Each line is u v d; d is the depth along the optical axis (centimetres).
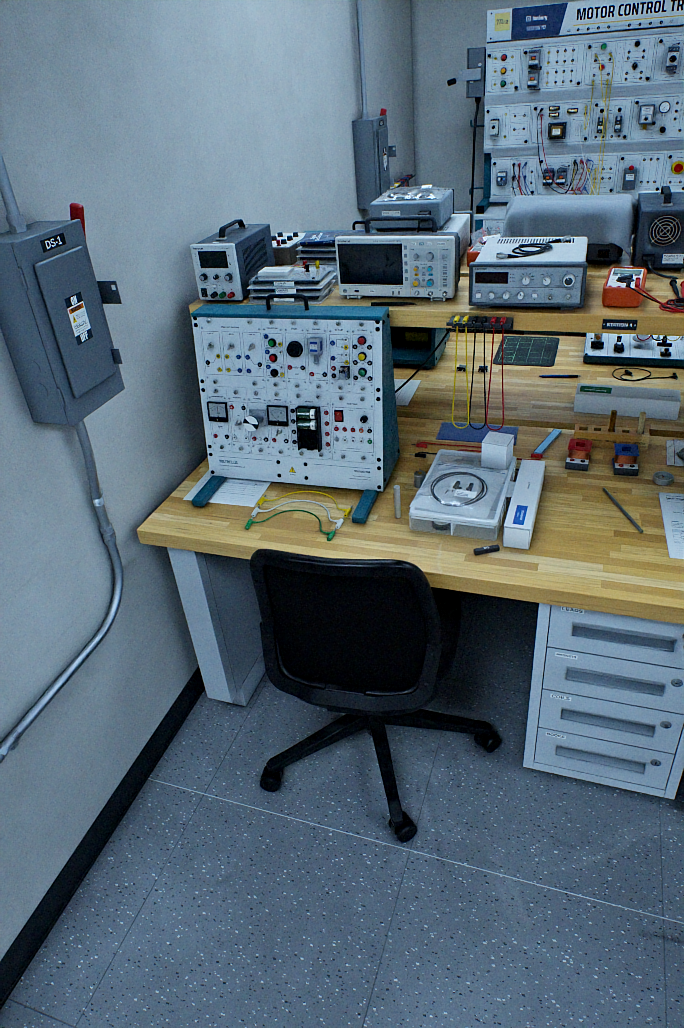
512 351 264.9
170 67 180.7
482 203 363.2
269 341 177.2
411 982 156.5
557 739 179.5
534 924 164.6
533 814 188.2
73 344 141.8
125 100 165.7
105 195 163.0
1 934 157.2
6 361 140.8
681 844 177.7
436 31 376.3
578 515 172.1
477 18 367.2
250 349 178.5
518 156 355.9
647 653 155.4
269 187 241.4
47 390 143.1
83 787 180.1
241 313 177.8
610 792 191.7
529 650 238.8
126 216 171.0
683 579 149.1
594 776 182.4
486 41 371.5
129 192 171.0
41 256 132.1
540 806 190.0
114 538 175.9
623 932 161.4
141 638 198.0
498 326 162.6
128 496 184.8
